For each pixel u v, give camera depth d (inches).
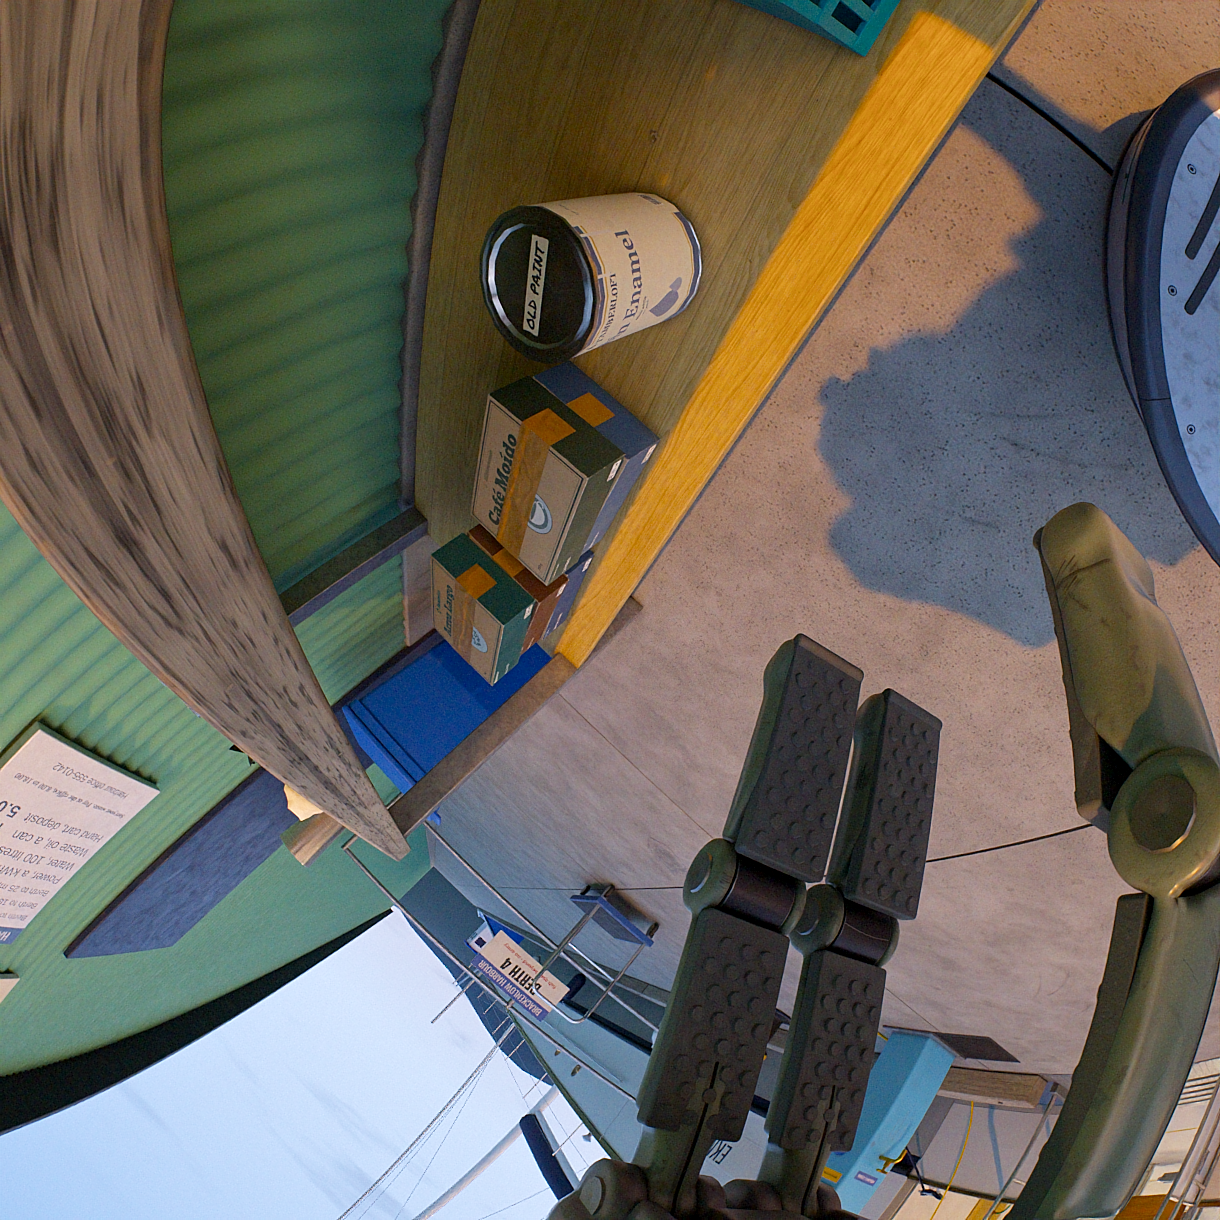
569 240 15.49
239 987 188.57
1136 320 10.56
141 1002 82.61
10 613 20.18
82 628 26.70
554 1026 345.08
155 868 53.76
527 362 29.46
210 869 70.14
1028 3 5.51
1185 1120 32.65
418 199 25.91
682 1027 2.83
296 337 27.73
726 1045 2.81
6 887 26.44
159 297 2.06
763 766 3.82
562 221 14.99
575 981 349.37
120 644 31.38
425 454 43.05
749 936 3.33
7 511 17.09
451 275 28.63
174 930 72.21
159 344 2.27
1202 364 9.41
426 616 77.28
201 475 3.25
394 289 31.32
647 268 17.46
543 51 16.21
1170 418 11.24
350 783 12.45
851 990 3.30
